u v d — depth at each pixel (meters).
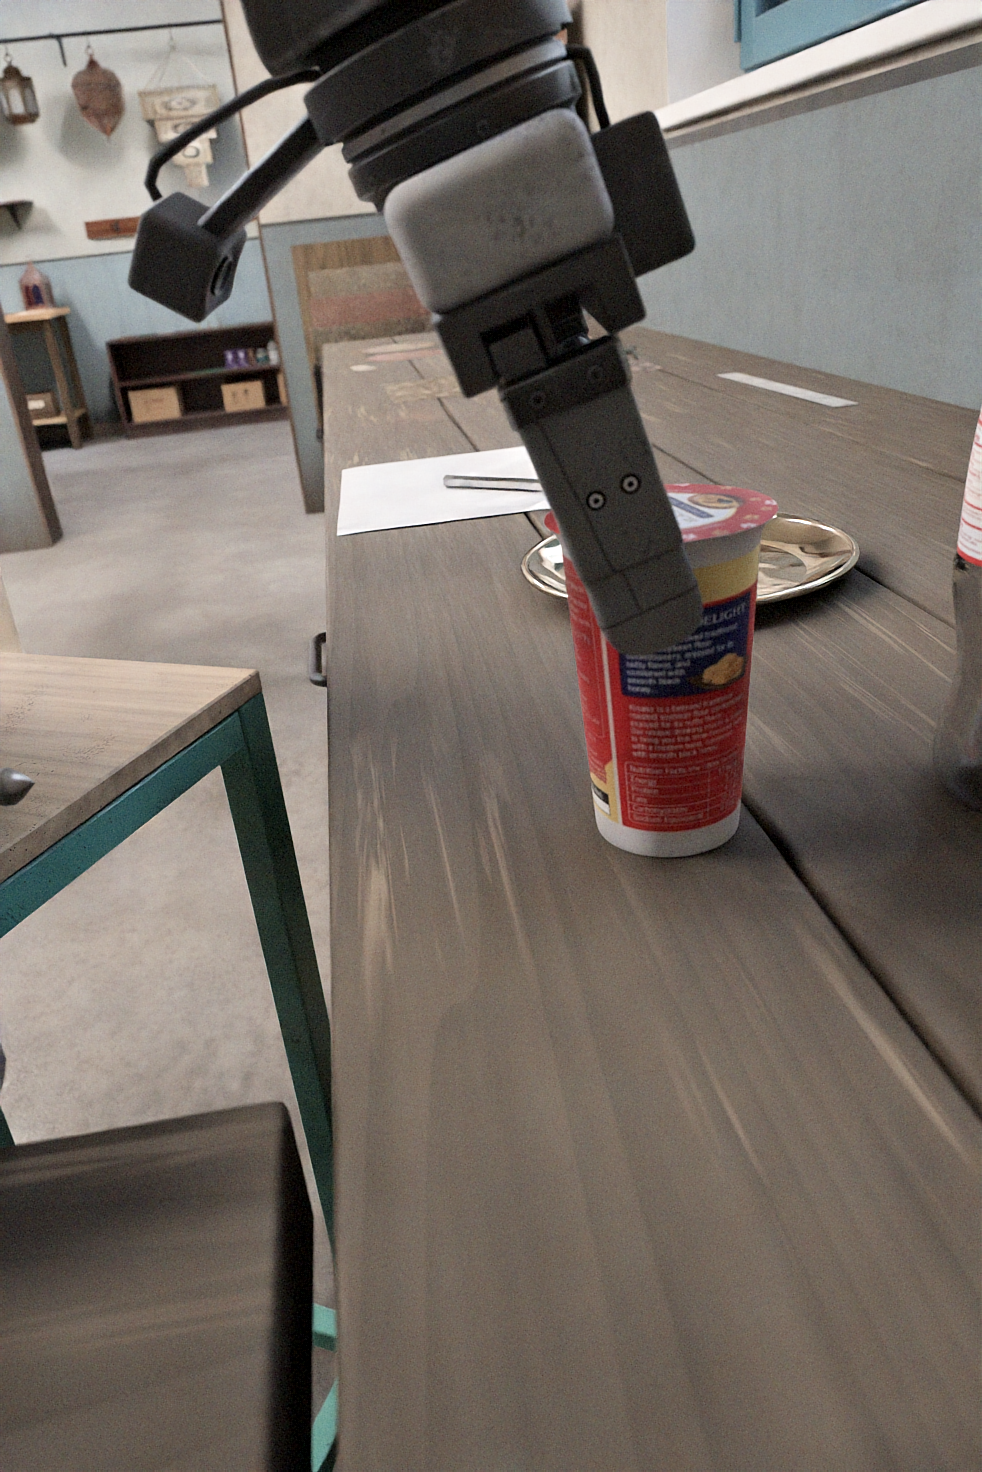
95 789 0.561
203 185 6.518
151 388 6.977
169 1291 0.220
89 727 0.631
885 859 0.336
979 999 0.274
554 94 0.253
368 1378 0.199
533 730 0.448
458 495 0.851
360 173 0.266
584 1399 0.192
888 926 0.305
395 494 0.877
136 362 7.123
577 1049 0.273
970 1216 0.218
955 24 0.899
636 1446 0.183
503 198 0.240
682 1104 0.253
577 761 0.418
